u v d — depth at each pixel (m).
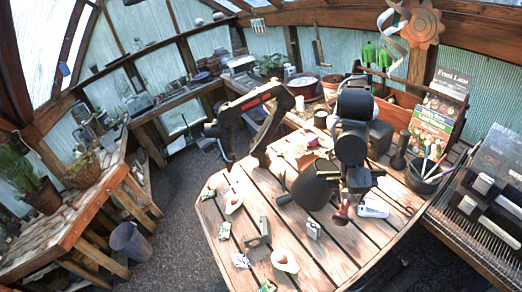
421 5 0.597
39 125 1.081
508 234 0.372
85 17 1.526
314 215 0.727
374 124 0.831
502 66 0.488
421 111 0.755
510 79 0.477
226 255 0.679
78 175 1.140
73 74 1.812
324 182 0.633
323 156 0.923
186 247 1.615
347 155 0.360
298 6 1.363
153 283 1.385
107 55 1.950
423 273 1.006
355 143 0.344
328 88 1.215
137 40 1.915
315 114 1.128
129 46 2.038
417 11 0.628
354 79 0.441
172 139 2.905
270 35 2.018
